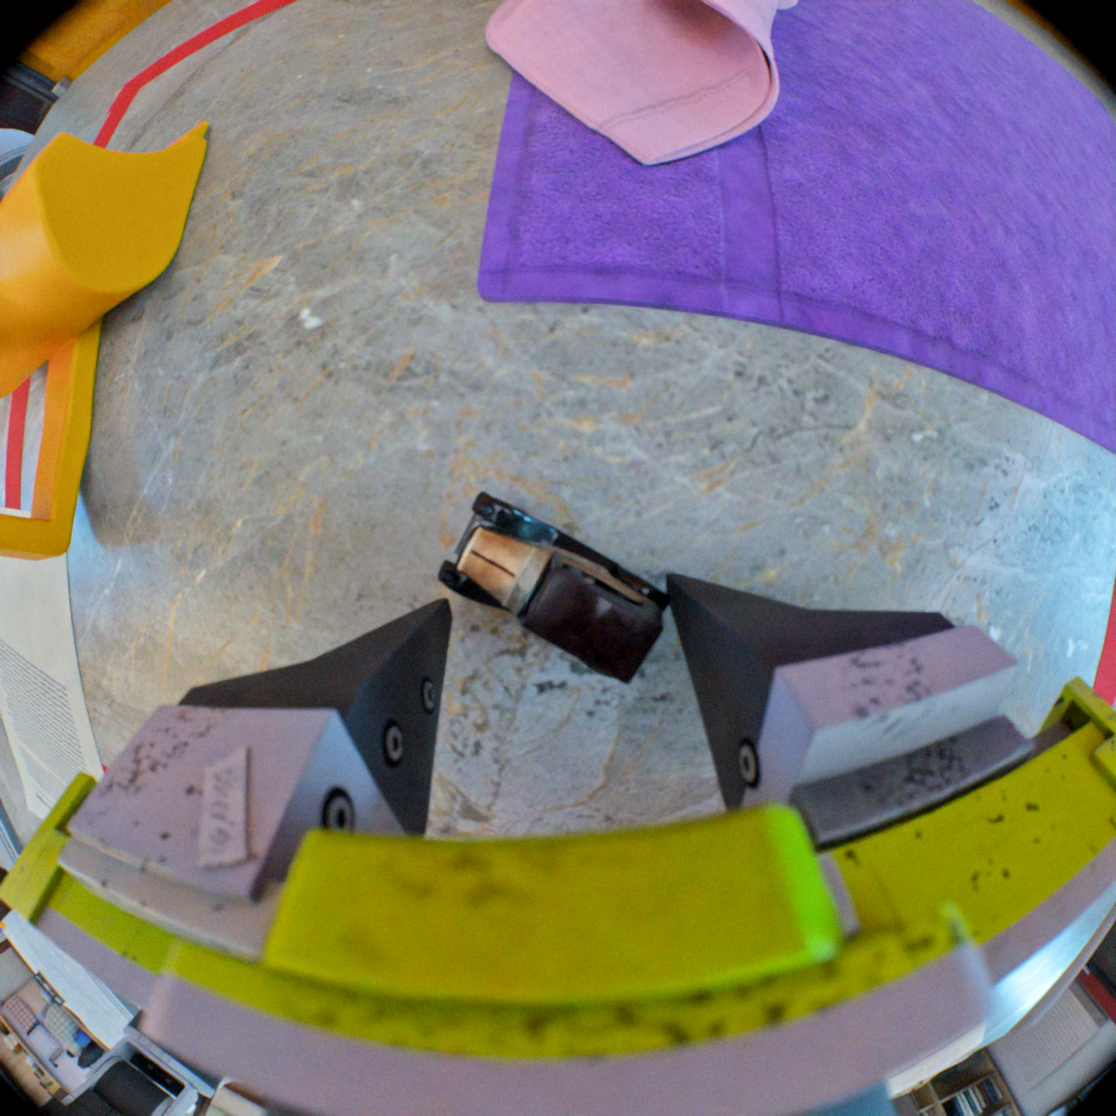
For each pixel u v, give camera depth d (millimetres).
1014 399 94
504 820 132
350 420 118
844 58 74
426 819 76
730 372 107
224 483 124
